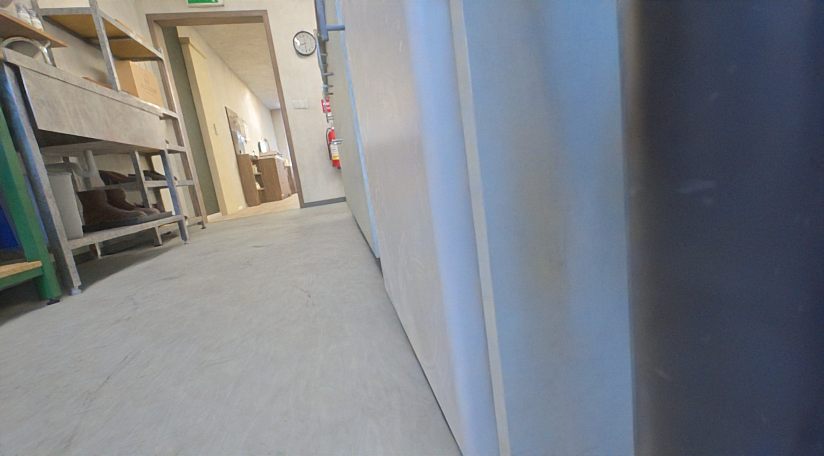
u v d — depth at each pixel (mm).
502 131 194
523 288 211
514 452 225
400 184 355
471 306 263
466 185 249
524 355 217
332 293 884
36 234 1160
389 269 590
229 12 3503
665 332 59
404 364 518
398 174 356
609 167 215
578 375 230
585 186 212
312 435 400
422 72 233
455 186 247
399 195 372
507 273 207
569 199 211
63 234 1262
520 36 190
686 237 53
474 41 184
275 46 3656
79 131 1415
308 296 887
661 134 53
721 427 54
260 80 7660
